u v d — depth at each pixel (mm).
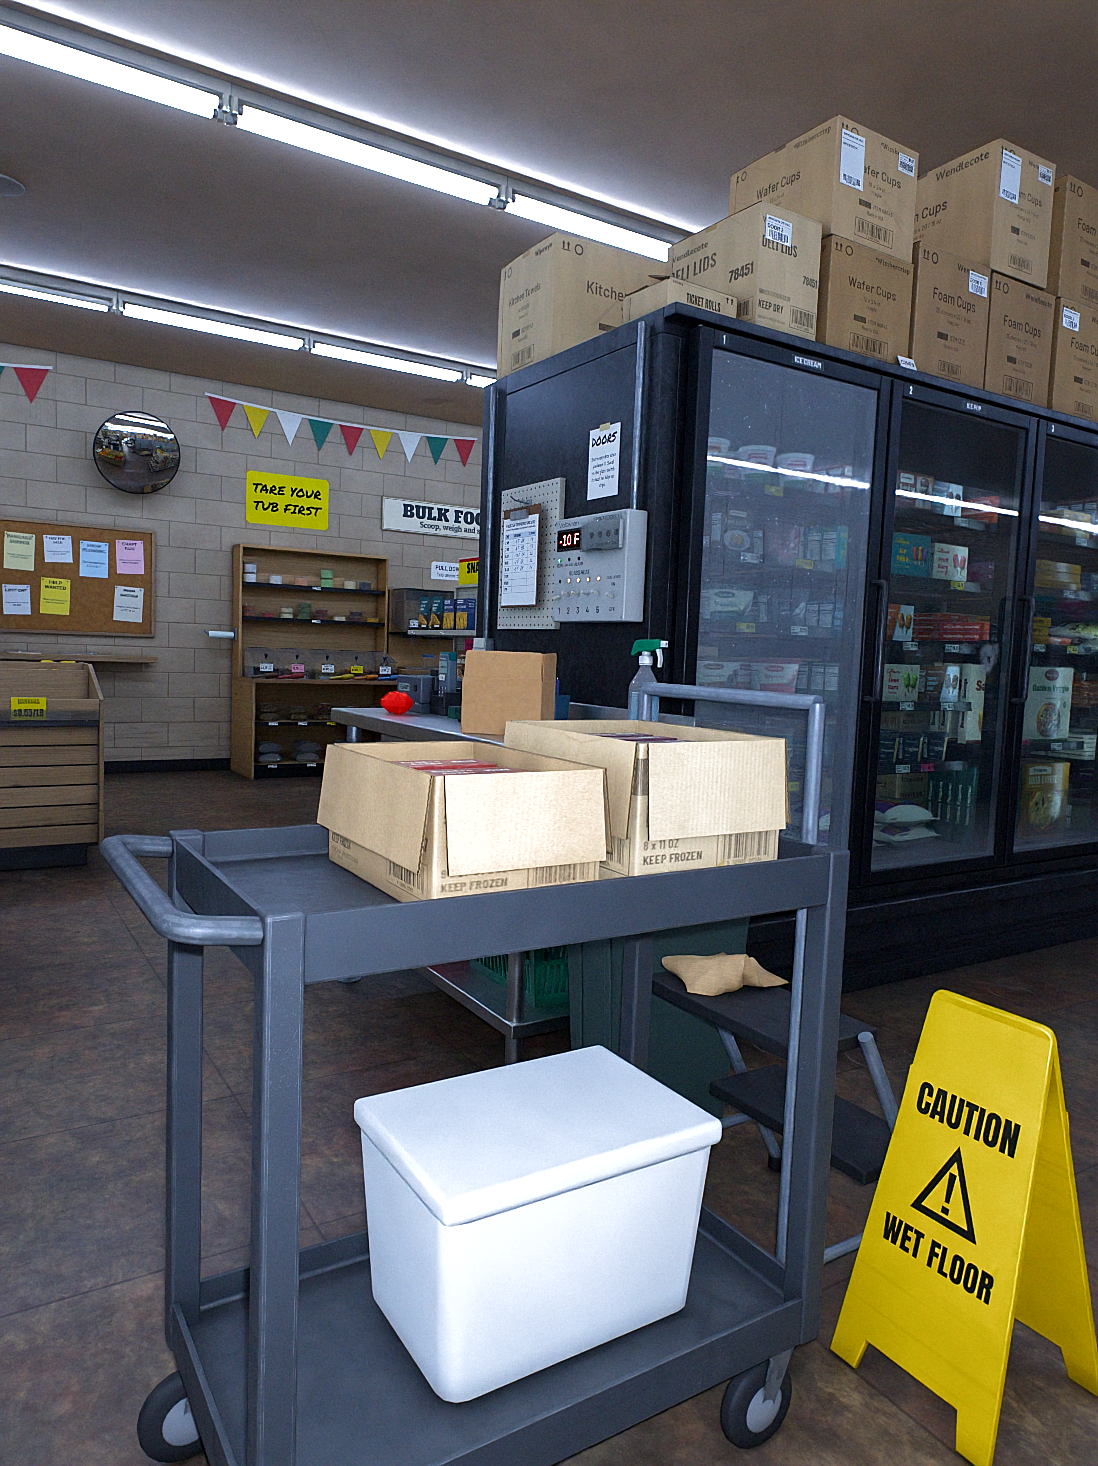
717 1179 2076
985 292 3238
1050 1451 1388
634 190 4385
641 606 2635
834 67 3420
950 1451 1381
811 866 1286
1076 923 3989
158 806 6334
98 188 4569
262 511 8186
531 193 4362
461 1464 1073
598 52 3386
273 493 8221
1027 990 3372
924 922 3380
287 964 912
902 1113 1564
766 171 3059
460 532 9164
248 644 8204
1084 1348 1491
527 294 3201
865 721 3039
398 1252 1262
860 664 3016
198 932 874
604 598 2678
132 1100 2327
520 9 3174
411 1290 1233
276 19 3273
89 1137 2149
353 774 1226
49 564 7366
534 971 2349
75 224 4982
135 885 993
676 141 3953
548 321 3090
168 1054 1286
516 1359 1212
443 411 8653
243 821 5928
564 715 2835
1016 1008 3189
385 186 4439
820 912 1319
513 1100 1379
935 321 3117
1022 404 3330
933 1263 1466
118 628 7662
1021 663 3452
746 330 2648
